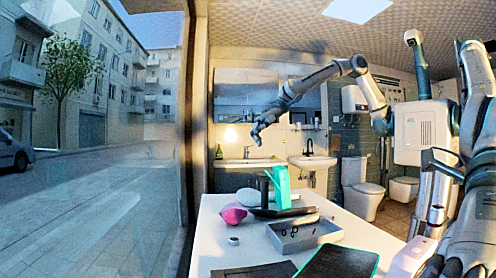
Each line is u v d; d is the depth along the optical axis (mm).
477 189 95
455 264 62
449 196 556
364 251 281
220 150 2416
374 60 2939
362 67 748
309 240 416
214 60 2501
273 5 1727
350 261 267
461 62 221
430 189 635
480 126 115
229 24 2111
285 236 484
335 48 2664
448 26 1359
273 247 438
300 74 2674
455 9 1034
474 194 93
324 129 2718
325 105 2725
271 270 328
